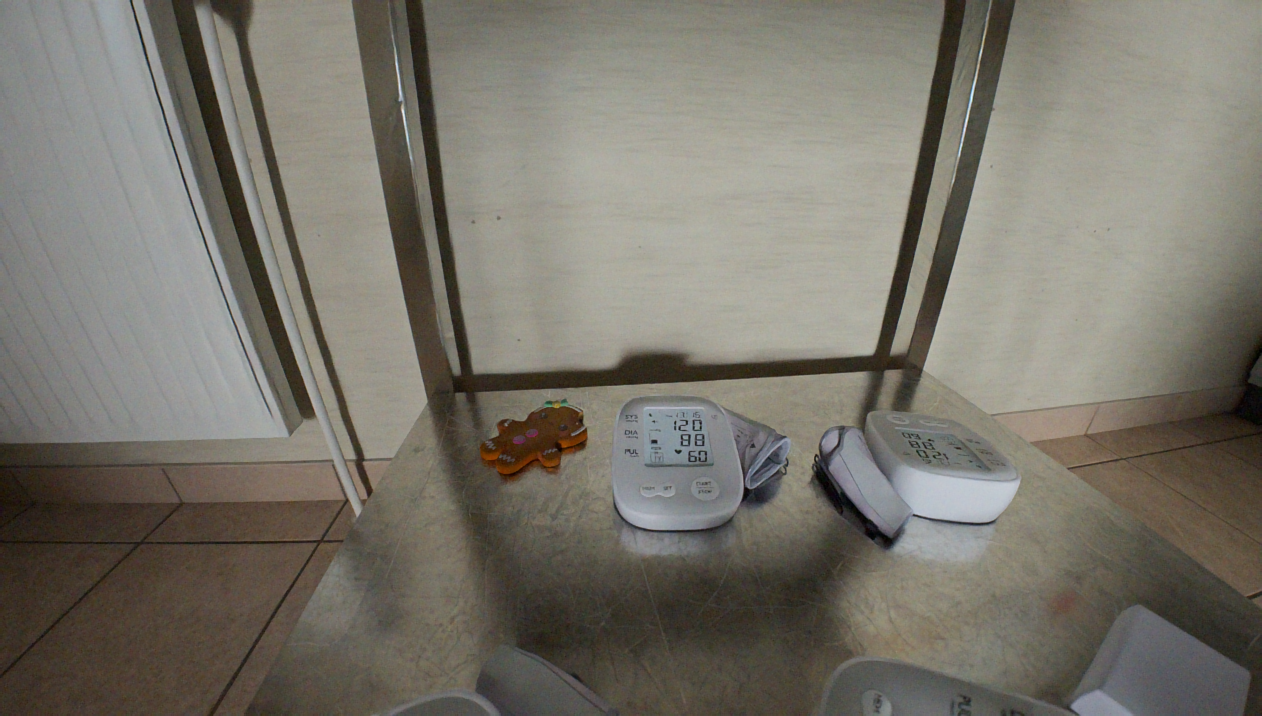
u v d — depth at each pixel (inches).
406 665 9.11
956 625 9.94
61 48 13.15
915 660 9.22
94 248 16.06
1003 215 23.73
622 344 24.30
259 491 25.16
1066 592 10.50
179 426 20.21
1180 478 27.20
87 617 17.39
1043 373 29.52
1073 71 20.55
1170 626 8.42
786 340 25.48
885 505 12.93
